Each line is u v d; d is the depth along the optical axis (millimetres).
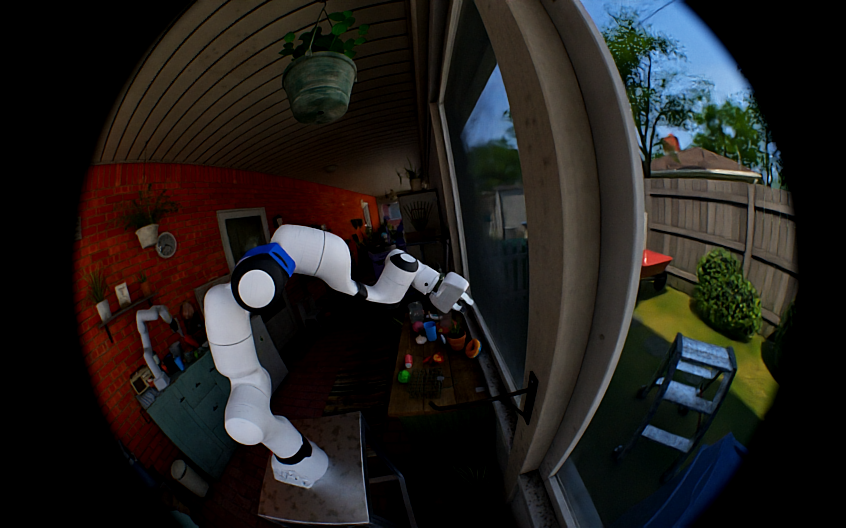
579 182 168
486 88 444
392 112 1882
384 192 8999
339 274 452
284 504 244
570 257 190
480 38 342
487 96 457
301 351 2400
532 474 342
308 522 213
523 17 109
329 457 454
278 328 2467
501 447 667
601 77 103
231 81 545
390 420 1378
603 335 191
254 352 331
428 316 1331
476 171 771
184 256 1074
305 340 2679
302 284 3280
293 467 332
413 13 495
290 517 208
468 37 402
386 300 602
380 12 531
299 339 2710
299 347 2499
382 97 1523
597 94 119
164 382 459
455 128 954
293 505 252
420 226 1931
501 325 790
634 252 139
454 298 658
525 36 120
